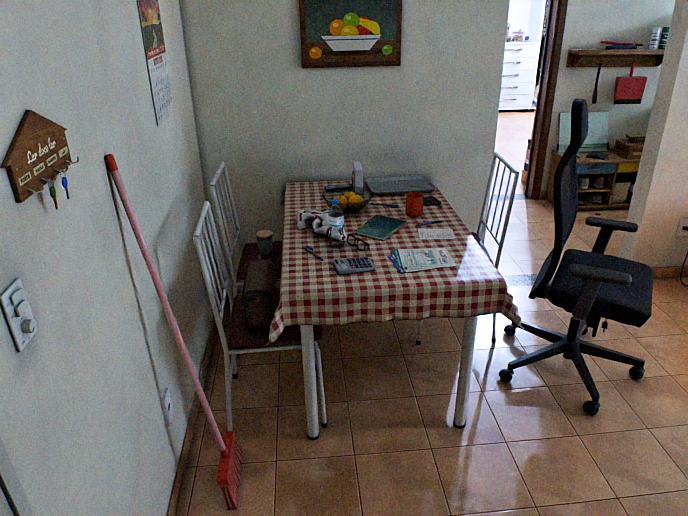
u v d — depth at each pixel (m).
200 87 2.657
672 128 2.965
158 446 1.794
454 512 1.907
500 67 2.736
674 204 3.188
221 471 1.917
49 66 1.141
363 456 2.152
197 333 2.525
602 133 4.458
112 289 1.458
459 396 2.208
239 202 2.951
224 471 1.914
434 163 2.944
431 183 2.783
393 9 2.551
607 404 2.386
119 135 1.576
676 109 2.915
